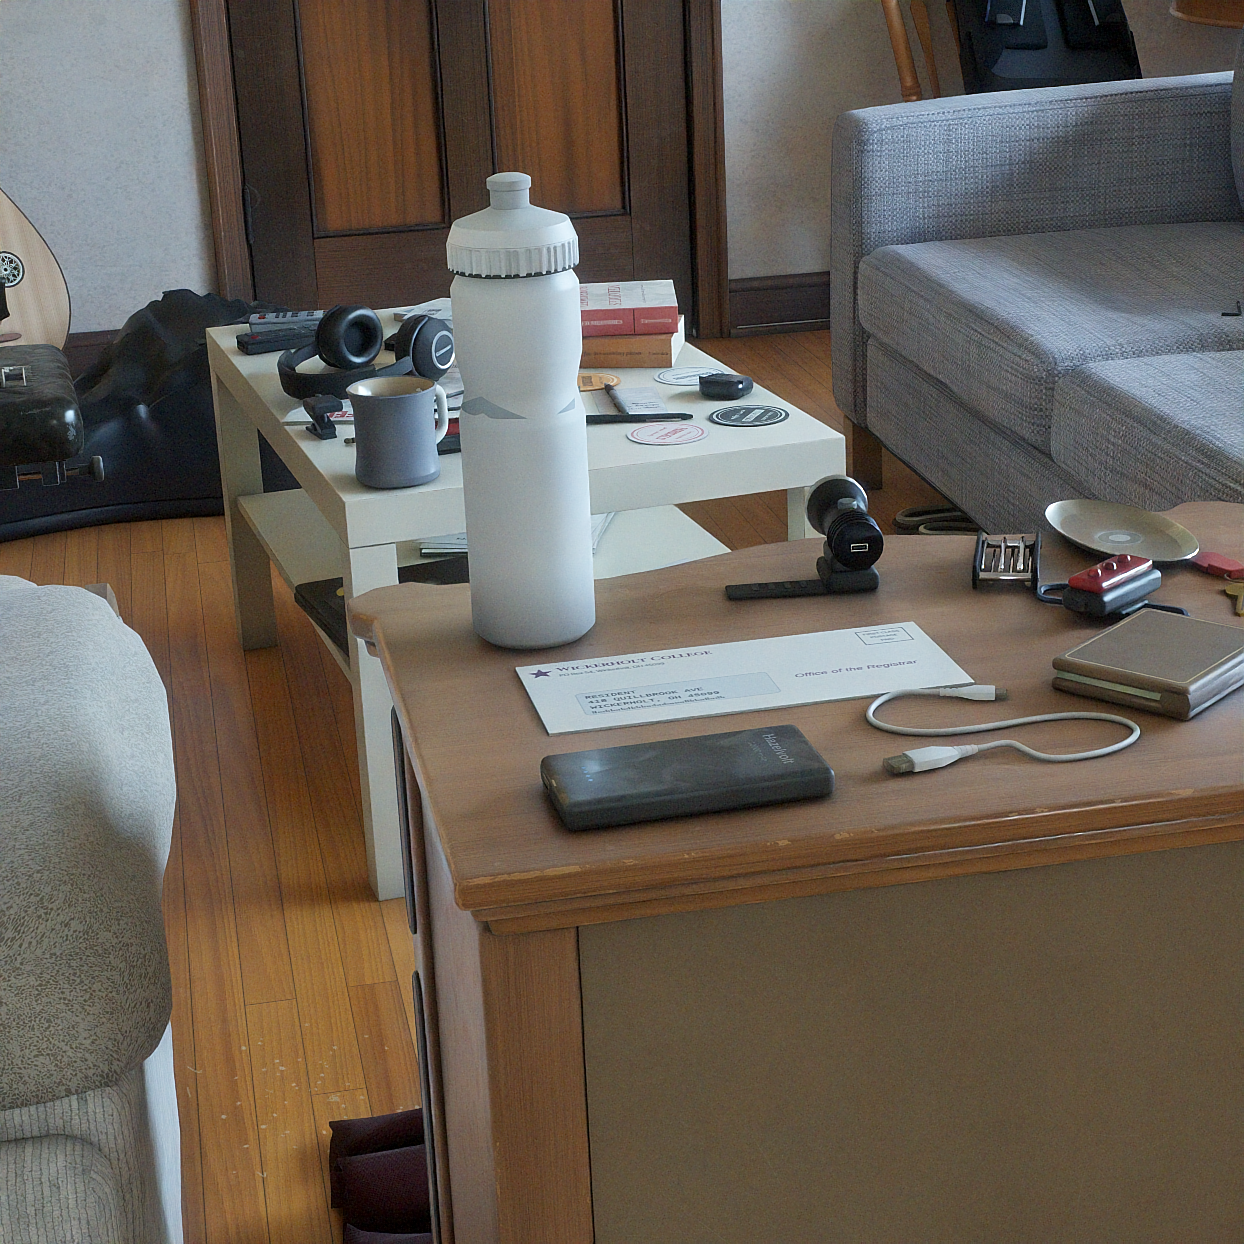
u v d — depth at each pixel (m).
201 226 4.753
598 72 4.833
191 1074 2.226
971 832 1.158
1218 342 3.015
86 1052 1.295
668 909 1.159
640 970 1.185
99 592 1.905
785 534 3.719
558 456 1.365
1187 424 2.624
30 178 4.658
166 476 3.903
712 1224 1.242
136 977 1.321
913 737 1.253
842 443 2.560
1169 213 3.790
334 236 4.823
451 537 2.985
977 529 3.627
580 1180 1.213
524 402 1.351
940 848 1.159
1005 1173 1.269
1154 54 5.037
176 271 4.772
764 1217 1.247
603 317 2.893
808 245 5.020
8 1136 1.295
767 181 4.957
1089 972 1.239
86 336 4.769
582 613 1.406
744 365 4.786
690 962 1.189
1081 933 1.230
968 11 4.578
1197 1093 1.277
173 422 3.894
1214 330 3.034
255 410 2.885
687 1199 1.234
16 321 4.109
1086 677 1.294
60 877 1.320
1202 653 1.299
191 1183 2.051
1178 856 1.227
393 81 4.756
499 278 1.324
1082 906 1.225
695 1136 1.223
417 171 4.823
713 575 1.519
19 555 3.779
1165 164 3.763
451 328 3.108
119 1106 1.317
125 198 4.706
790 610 1.450
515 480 1.363
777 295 5.022
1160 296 3.278
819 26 4.874
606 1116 1.208
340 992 2.365
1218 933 1.247
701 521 3.802
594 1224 1.227
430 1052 1.565
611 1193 1.223
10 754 1.451
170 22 4.616
